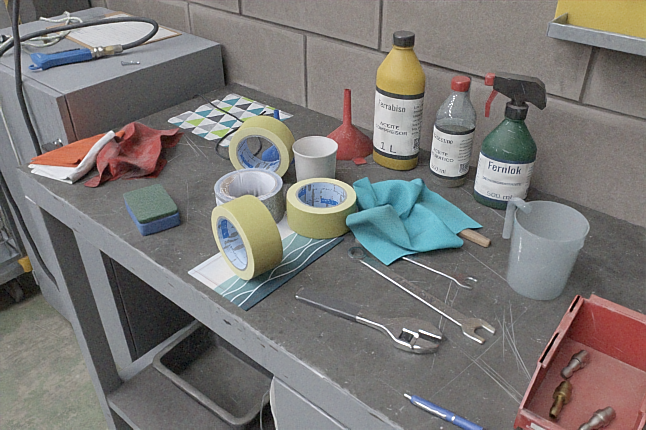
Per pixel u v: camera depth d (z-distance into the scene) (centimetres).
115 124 126.5
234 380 145.8
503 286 80.3
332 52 121.4
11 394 170.2
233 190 96.0
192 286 80.6
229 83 148.7
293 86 133.8
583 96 91.7
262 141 117.0
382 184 93.7
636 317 64.7
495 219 93.7
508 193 93.6
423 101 100.5
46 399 168.6
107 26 151.5
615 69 86.1
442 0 99.5
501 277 81.8
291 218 89.8
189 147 115.0
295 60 129.7
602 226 91.9
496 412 63.2
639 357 66.3
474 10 96.5
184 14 148.3
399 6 105.6
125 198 93.7
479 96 103.0
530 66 94.4
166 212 90.2
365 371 68.0
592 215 94.5
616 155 91.7
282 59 132.2
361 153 110.5
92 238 98.0
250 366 149.2
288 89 135.4
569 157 97.0
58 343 186.7
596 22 84.0
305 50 126.8
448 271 82.3
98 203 98.3
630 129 88.5
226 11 138.1
